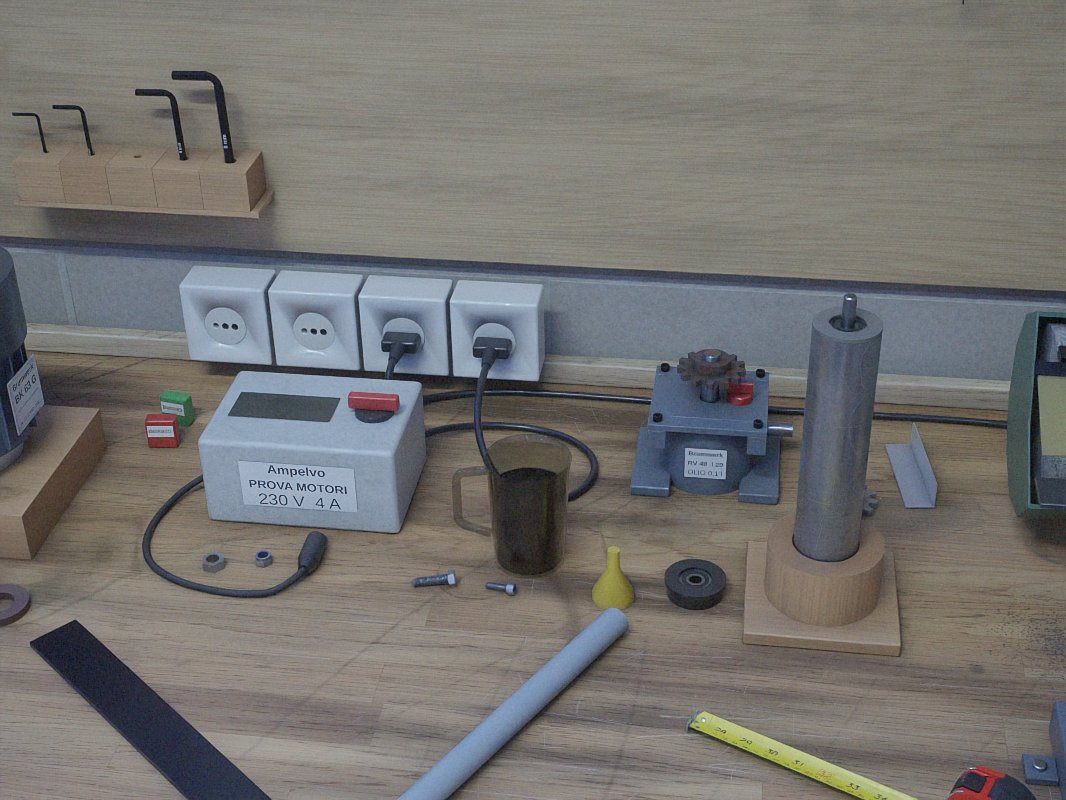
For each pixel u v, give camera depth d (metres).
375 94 1.451
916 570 1.301
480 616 1.258
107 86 1.486
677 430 1.355
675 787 1.098
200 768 1.112
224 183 1.463
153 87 1.479
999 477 1.414
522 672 1.201
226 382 1.575
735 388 1.381
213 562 1.311
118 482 1.427
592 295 1.548
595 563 1.315
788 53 1.376
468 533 1.353
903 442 1.465
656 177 1.454
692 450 1.373
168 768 1.113
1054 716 1.120
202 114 1.487
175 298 1.619
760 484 1.392
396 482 1.327
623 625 1.223
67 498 1.393
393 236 1.525
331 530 1.360
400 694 1.182
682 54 1.390
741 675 1.195
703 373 1.364
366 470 1.320
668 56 1.393
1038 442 1.296
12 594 1.280
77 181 1.484
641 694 1.178
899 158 1.412
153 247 1.591
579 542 1.340
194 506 1.393
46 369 1.602
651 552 1.327
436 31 1.411
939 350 1.526
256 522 1.366
